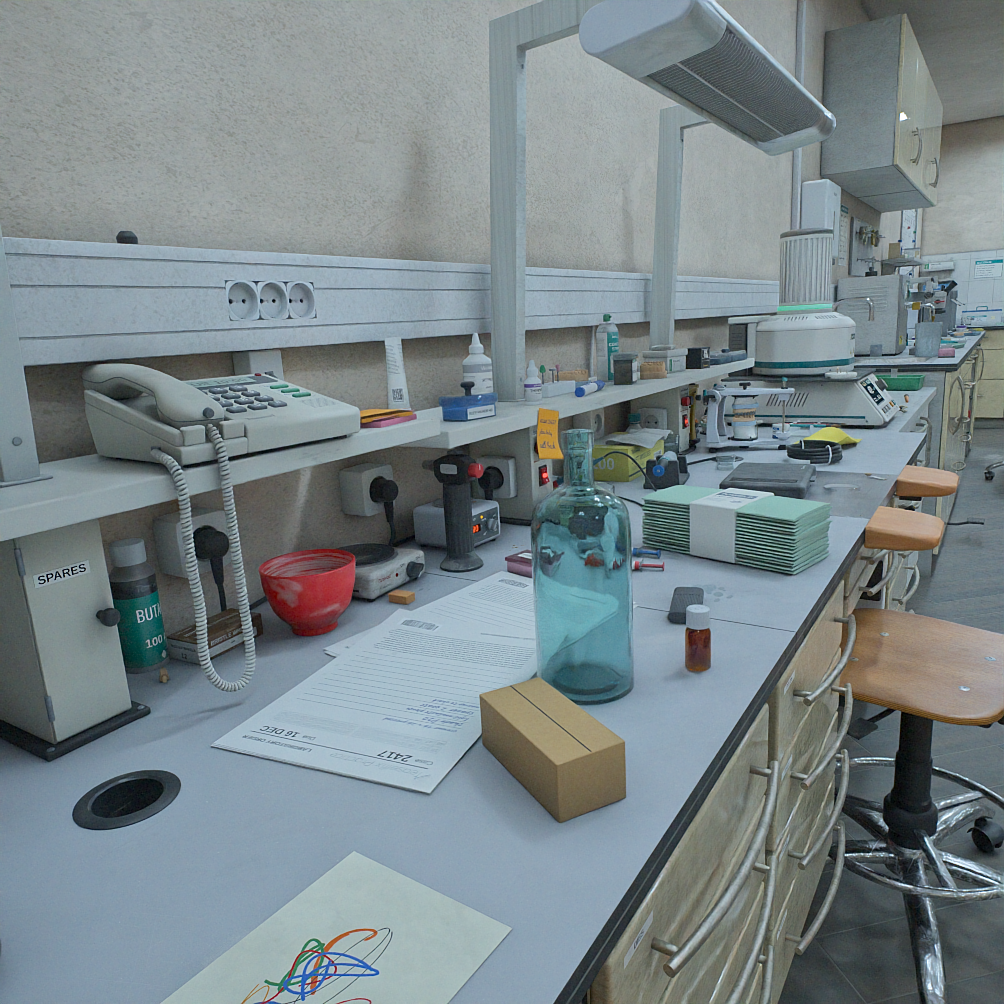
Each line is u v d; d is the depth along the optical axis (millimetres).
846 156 3498
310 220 1042
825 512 1023
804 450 1650
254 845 519
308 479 1075
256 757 627
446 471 1060
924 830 1419
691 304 2120
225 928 447
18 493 599
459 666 764
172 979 413
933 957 1246
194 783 596
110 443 729
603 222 1770
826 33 3436
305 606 842
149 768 620
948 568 3386
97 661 674
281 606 847
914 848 1443
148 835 536
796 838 1008
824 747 1139
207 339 854
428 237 1252
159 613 810
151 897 475
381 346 1179
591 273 1610
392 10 1143
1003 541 3713
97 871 502
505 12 1384
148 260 791
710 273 2410
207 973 415
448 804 551
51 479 655
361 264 1045
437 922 441
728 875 732
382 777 584
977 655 1395
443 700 697
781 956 984
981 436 6543
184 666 812
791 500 1046
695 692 693
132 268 776
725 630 824
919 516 1214
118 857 514
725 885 725
